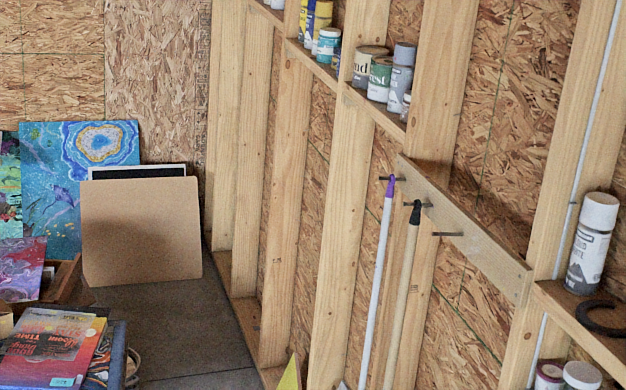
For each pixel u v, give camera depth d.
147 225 4.442
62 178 4.355
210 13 4.458
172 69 4.507
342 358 2.963
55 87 4.317
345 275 2.815
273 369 3.710
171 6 4.366
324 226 2.730
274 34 3.742
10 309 2.882
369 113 2.307
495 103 1.905
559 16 1.653
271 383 3.610
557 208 1.493
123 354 2.866
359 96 2.377
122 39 4.342
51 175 4.336
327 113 3.066
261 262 4.148
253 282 4.264
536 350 1.622
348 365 2.950
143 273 4.390
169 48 4.454
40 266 3.286
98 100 4.428
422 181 1.949
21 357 2.742
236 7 4.195
